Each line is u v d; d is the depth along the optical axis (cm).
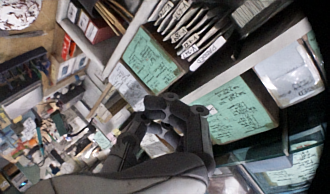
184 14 28.9
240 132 33.1
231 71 26.2
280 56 22.3
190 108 13.9
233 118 32.4
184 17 26.8
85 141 162.7
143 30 32.1
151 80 38.4
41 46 53.2
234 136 34.5
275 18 28.8
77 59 71.1
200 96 32.3
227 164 33.8
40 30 46.9
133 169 8.8
